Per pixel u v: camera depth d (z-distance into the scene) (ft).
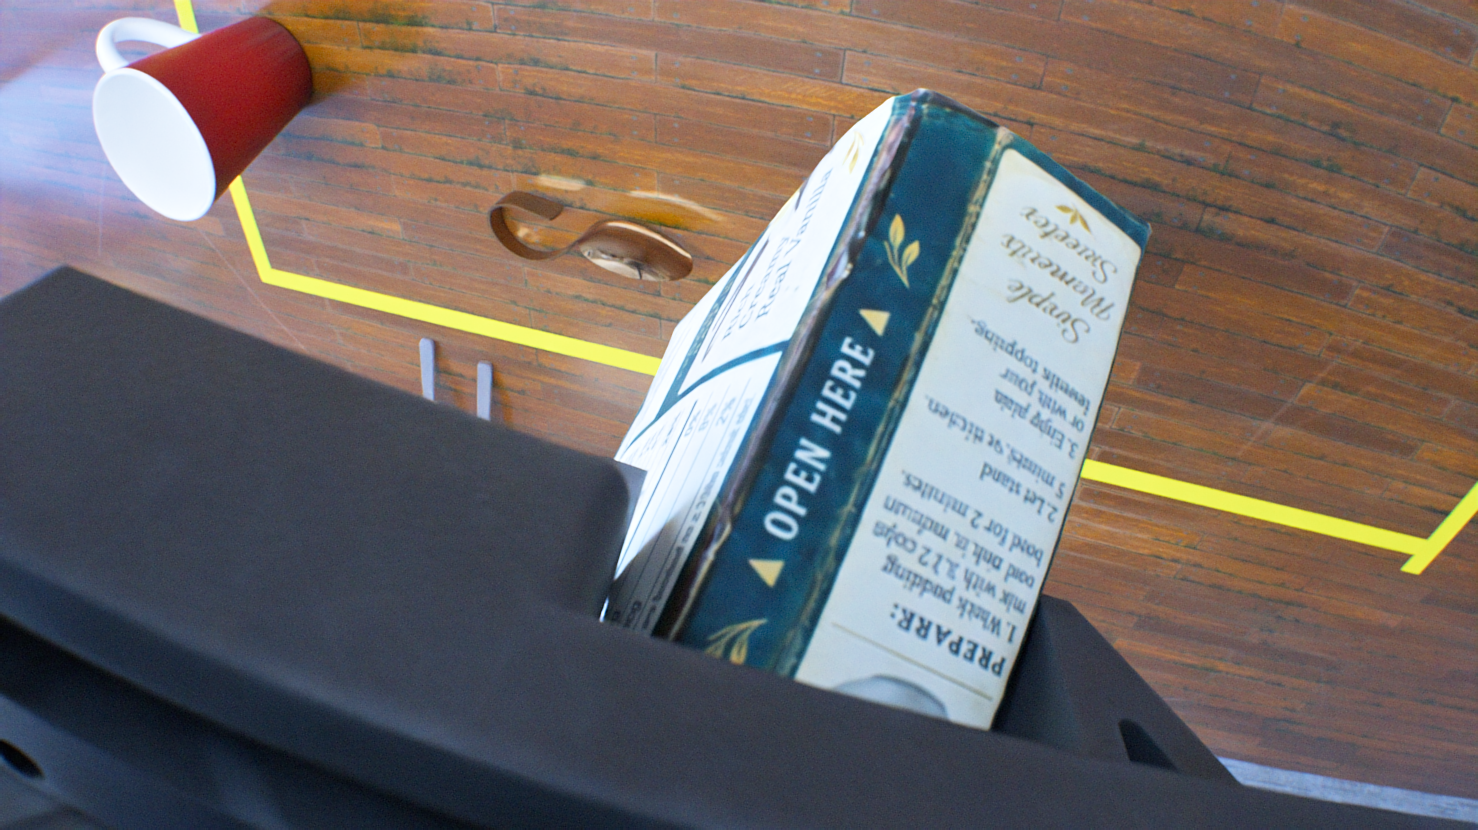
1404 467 1.321
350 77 1.447
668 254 1.427
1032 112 1.149
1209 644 1.803
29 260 2.263
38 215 2.077
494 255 1.646
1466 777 1.888
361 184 1.620
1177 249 1.213
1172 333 1.312
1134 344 1.350
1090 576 1.762
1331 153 1.031
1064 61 1.084
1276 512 1.486
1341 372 1.248
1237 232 1.161
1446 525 1.367
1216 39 0.992
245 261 1.902
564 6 1.245
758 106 1.274
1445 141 0.953
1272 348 1.266
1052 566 1.776
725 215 1.428
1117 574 1.733
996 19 1.076
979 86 1.148
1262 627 1.713
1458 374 1.167
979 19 1.083
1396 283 1.115
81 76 1.641
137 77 1.257
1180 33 1.004
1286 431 1.360
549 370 1.826
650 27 1.233
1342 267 1.133
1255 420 1.368
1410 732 1.818
